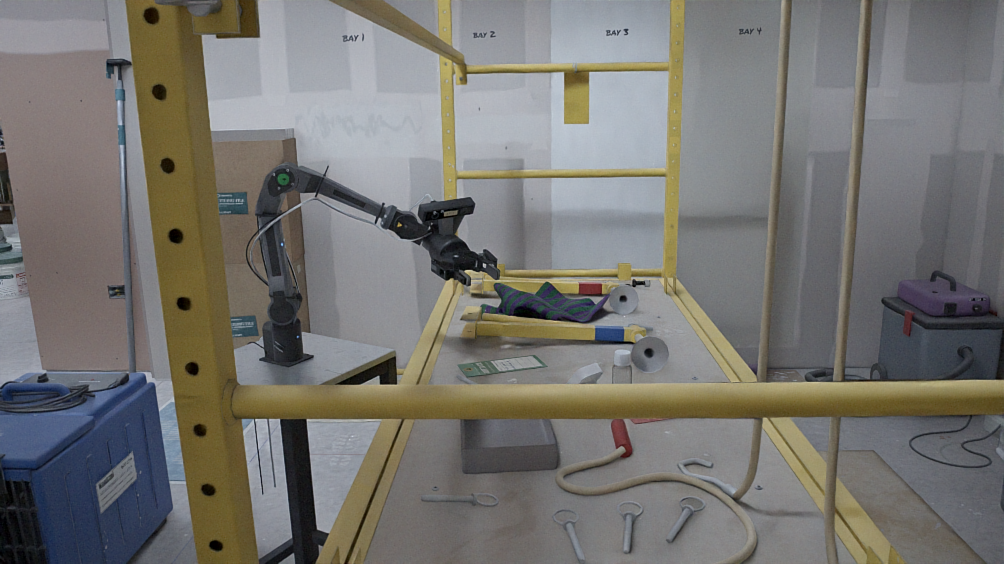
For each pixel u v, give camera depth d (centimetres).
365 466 118.4
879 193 349.1
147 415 226.7
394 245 362.3
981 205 323.7
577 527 100.7
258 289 348.1
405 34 125.9
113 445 208.5
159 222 53.4
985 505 243.3
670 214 235.3
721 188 350.8
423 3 335.3
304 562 154.0
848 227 80.3
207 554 59.9
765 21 332.4
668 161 231.4
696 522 101.3
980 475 262.9
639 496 108.3
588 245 359.3
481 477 114.7
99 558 200.1
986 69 317.8
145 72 50.9
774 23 332.4
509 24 336.4
